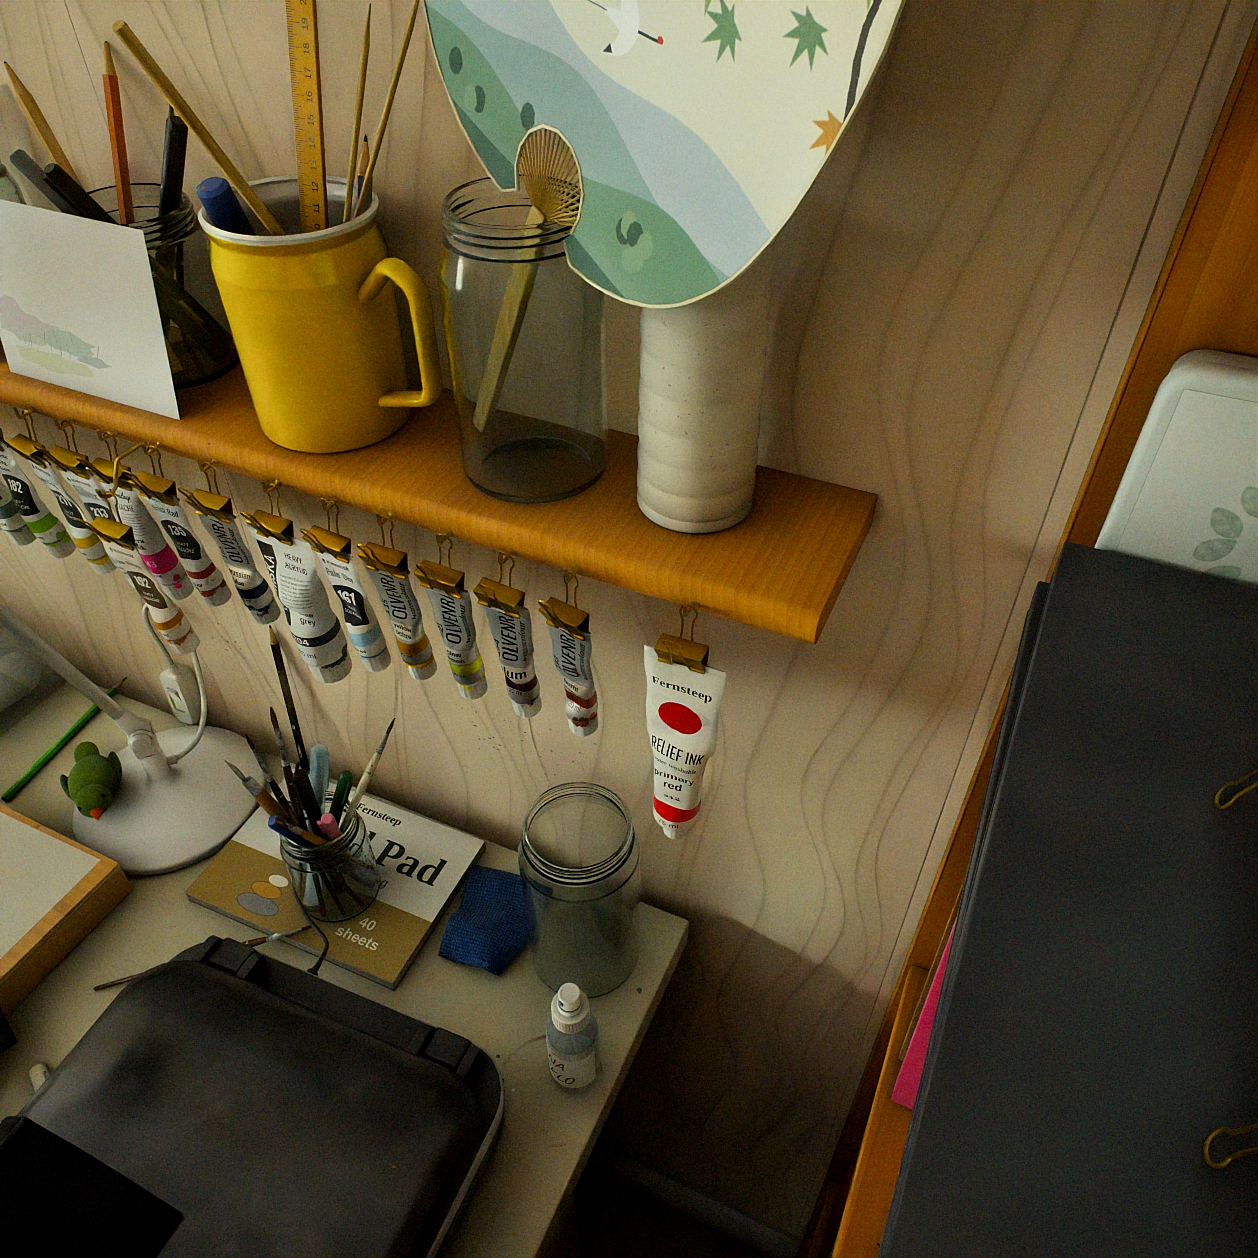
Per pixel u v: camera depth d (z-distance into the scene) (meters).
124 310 0.559
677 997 0.995
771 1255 1.311
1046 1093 0.246
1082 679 0.350
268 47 0.517
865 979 0.832
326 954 0.814
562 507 0.522
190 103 0.560
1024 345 0.451
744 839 0.779
